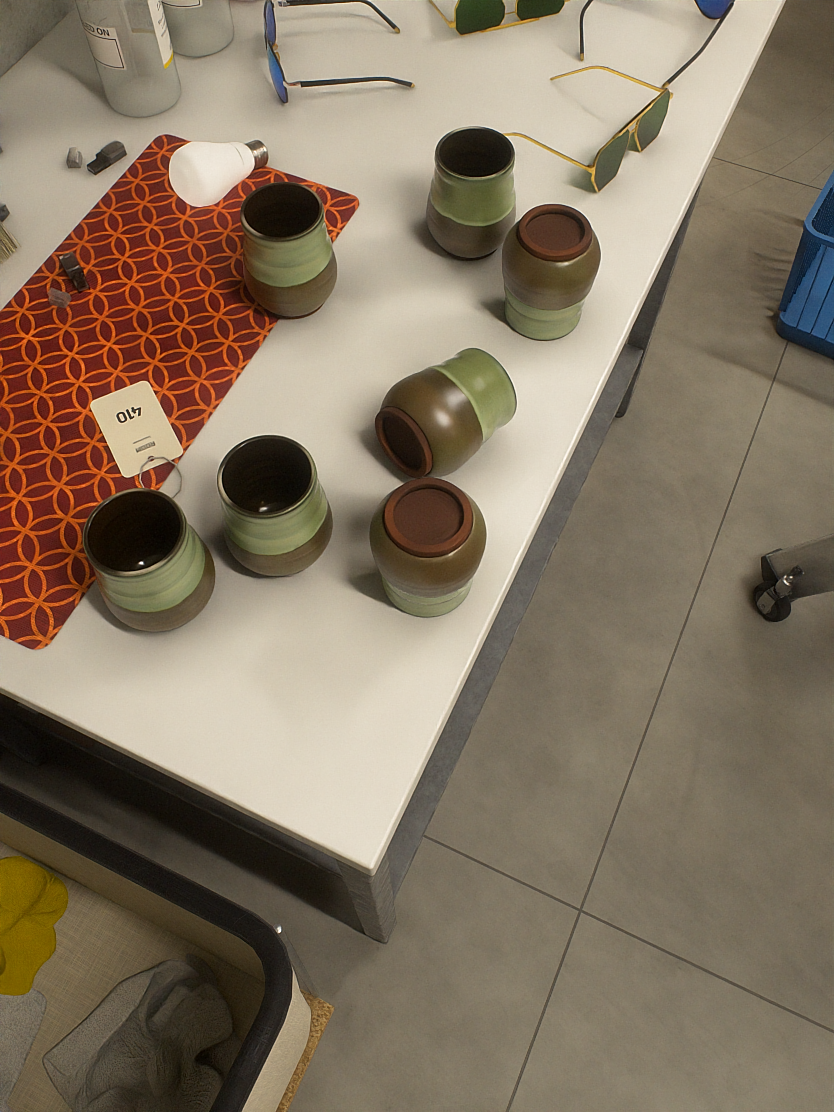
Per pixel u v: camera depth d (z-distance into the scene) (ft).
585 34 3.530
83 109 3.335
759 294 6.895
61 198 3.121
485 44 3.503
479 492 2.570
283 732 2.250
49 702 2.288
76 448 2.636
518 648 5.573
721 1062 4.546
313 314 2.876
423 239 3.026
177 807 5.135
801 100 7.930
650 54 3.472
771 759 5.251
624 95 3.361
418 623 2.384
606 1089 4.493
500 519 2.529
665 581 5.781
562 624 5.646
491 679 4.715
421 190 3.133
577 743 5.298
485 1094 4.485
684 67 3.339
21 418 2.686
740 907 4.881
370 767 2.209
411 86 3.370
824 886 4.929
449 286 2.929
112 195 3.119
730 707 5.396
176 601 2.220
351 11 3.602
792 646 5.574
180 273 2.951
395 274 2.954
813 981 4.714
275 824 2.169
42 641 2.358
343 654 2.345
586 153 3.217
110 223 3.057
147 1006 4.166
